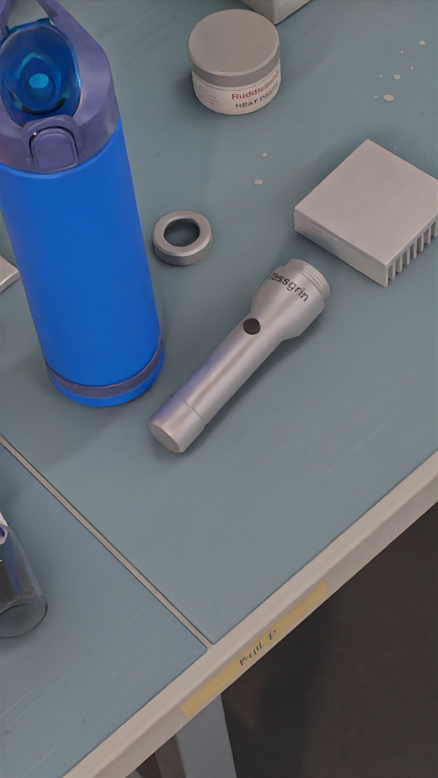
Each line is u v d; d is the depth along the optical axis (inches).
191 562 35.18
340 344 37.96
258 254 39.61
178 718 34.22
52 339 35.59
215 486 36.16
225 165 41.26
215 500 35.97
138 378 37.01
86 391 36.95
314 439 36.61
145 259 34.89
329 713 65.33
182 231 40.20
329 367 37.64
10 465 36.91
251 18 41.84
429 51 42.81
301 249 39.58
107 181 31.51
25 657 34.28
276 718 65.40
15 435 37.34
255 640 34.54
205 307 38.87
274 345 37.25
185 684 33.77
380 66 42.67
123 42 43.95
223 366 36.57
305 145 41.40
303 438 36.65
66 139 29.54
